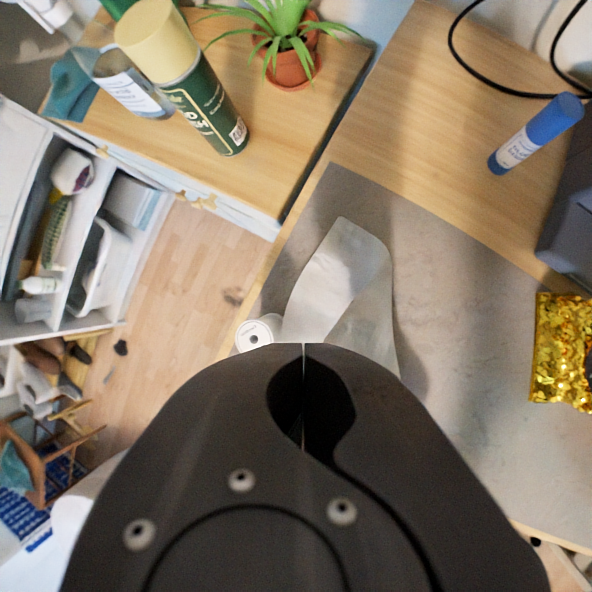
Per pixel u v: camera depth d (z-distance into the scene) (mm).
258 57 335
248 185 346
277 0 239
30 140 495
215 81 225
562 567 1003
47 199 843
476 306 219
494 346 218
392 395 59
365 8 267
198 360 1234
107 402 1338
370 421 50
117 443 1346
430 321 226
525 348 214
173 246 1226
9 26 437
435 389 228
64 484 1238
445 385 226
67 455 1357
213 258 1199
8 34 448
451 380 225
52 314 857
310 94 328
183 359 1246
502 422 219
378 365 78
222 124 274
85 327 1018
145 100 302
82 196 812
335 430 76
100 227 1133
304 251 238
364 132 227
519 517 218
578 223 175
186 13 348
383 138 225
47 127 518
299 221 238
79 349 1219
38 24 500
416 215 223
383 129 224
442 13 206
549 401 192
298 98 331
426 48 212
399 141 223
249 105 341
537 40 191
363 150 228
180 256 1223
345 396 66
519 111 203
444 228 220
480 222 216
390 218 227
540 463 214
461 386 224
